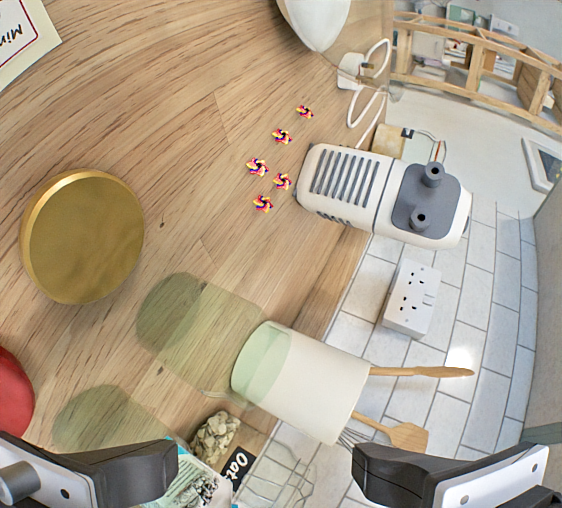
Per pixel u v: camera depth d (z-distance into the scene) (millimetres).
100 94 89
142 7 81
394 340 474
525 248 536
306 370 300
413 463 81
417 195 242
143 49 95
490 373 407
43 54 57
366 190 263
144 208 138
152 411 203
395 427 355
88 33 68
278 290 372
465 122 874
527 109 894
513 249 540
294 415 292
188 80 127
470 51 1074
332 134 345
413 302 473
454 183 228
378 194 258
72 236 95
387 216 258
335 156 277
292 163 275
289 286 408
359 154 270
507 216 596
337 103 321
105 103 93
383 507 321
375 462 92
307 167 289
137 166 124
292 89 220
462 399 394
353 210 273
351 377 291
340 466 370
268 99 196
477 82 858
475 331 456
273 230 294
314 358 311
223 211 204
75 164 94
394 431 350
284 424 419
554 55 1077
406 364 447
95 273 111
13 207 75
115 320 144
